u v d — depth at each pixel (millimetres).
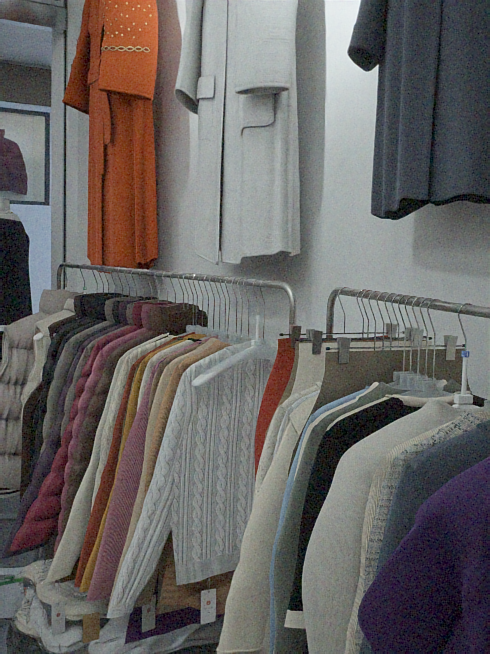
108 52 2902
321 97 2440
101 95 3065
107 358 2537
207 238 2631
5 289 3519
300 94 2518
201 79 2592
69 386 2639
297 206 2403
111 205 3058
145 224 3021
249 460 2342
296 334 1929
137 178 2981
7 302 3533
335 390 1698
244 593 1695
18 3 3481
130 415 2334
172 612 2375
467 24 1711
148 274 2730
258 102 2328
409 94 1859
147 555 2167
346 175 2364
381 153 2031
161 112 3197
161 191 3218
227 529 2314
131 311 2684
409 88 1859
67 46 3615
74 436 2507
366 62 2060
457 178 1753
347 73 2347
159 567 2262
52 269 3835
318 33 2441
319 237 2469
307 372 1822
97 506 2368
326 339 1830
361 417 1561
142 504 2186
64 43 3645
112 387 2454
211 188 2601
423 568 1200
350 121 2343
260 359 2325
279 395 1931
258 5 2234
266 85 2231
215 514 2286
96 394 2479
